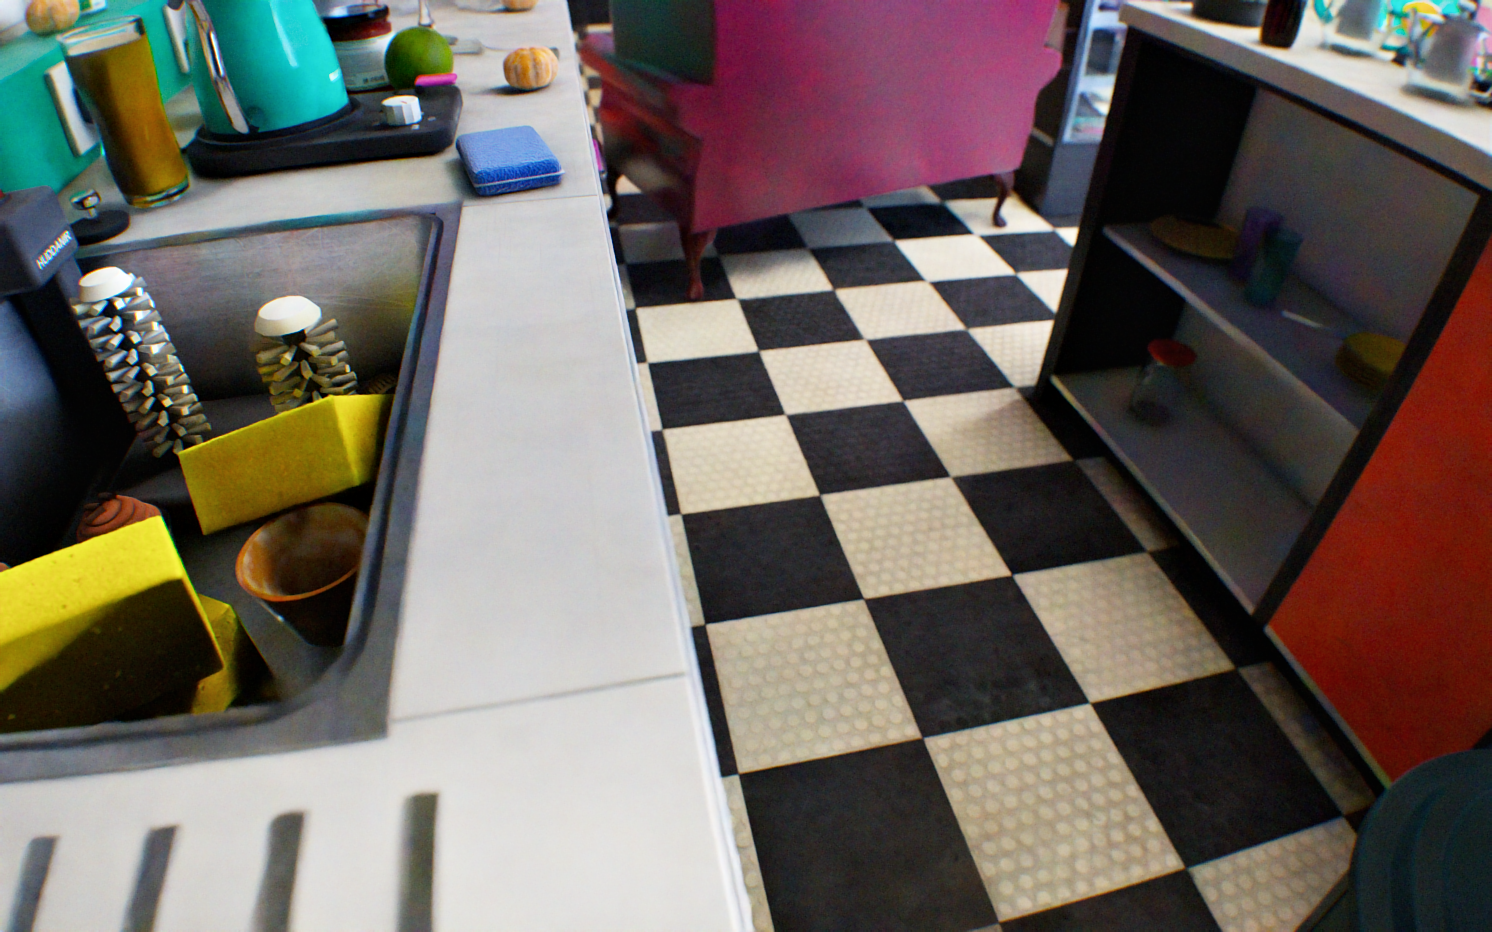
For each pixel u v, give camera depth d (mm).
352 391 602
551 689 282
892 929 1063
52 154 656
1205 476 1647
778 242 2713
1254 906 1070
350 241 598
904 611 1493
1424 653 1040
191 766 254
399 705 276
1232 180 1662
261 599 438
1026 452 1858
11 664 326
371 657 288
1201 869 1116
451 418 403
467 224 586
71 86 672
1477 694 959
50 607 339
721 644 1431
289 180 664
